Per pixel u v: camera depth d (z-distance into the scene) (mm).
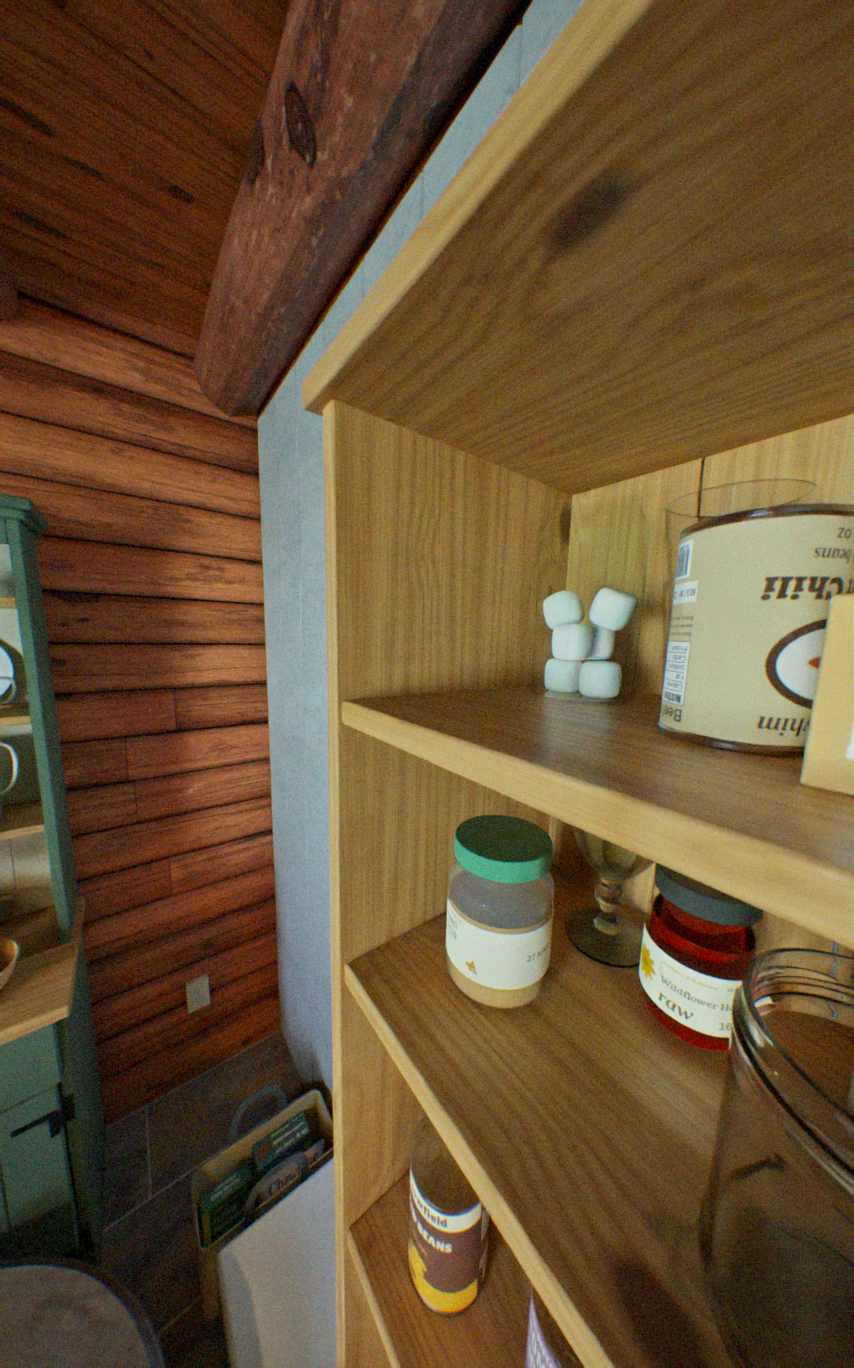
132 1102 1444
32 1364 680
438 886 408
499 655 417
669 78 116
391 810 359
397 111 562
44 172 851
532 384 257
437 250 170
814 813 127
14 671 1087
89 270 1084
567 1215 200
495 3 466
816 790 147
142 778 1366
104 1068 1392
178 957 1495
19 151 815
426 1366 320
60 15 632
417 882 389
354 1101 378
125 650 1287
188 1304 1043
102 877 1337
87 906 1307
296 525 1181
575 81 117
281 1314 824
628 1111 245
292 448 1162
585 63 114
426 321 208
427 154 636
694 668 208
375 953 361
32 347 1079
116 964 1386
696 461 357
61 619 1178
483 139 144
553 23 445
